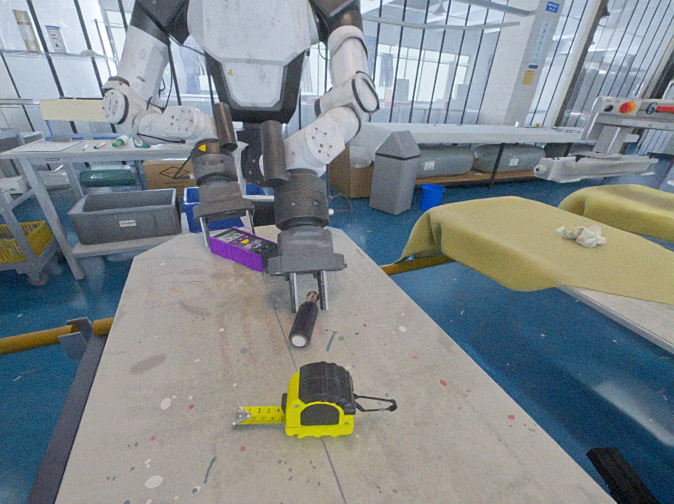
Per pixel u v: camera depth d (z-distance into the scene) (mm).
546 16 4576
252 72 691
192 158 602
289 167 452
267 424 303
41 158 1542
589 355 1554
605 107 1173
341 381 279
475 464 279
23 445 1031
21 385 1233
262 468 267
